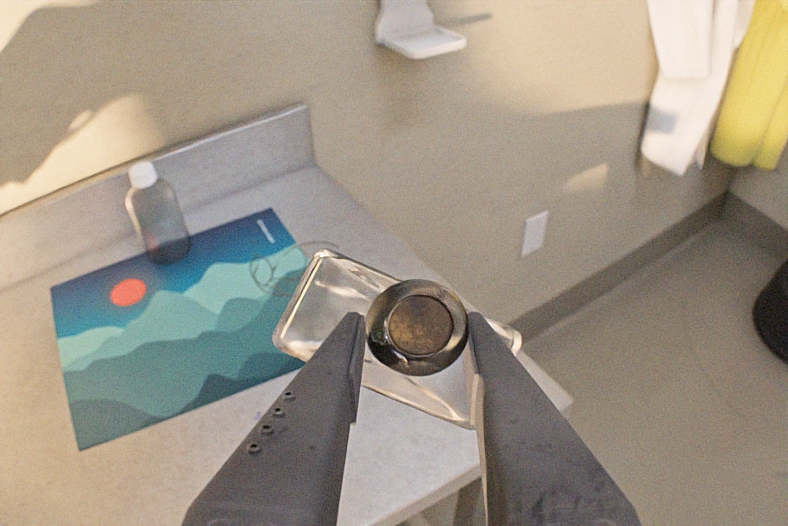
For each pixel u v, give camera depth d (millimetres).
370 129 929
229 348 608
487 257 1322
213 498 88
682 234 1943
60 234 699
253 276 691
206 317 643
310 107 844
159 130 732
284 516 85
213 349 607
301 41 769
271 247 730
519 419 111
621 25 1107
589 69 1134
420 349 134
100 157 704
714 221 2074
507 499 90
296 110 800
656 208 1692
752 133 1493
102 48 621
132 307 657
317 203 796
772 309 1578
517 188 1233
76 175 697
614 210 1537
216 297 666
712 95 1212
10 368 584
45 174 669
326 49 798
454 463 498
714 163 1779
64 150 668
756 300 1721
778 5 1248
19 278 695
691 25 1117
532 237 1368
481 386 127
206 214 789
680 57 1177
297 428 109
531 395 119
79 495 467
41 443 509
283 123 800
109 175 700
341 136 906
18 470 482
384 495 476
